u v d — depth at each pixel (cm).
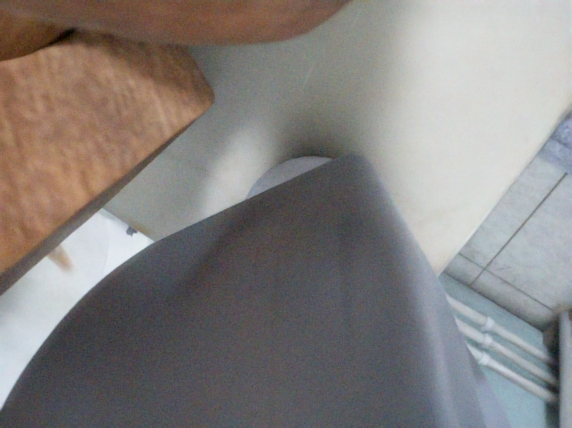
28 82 9.6
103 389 8.6
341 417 6.0
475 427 6.2
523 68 14.5
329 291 7.5
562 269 113.3
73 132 10.0
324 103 17.1
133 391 8.2
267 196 11.8
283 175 15.7
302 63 16.7
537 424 102.2
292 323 7.5
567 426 92.6
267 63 17.1
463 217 17.4
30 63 9.8
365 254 7.7
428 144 16.6
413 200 17.7
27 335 70.0
